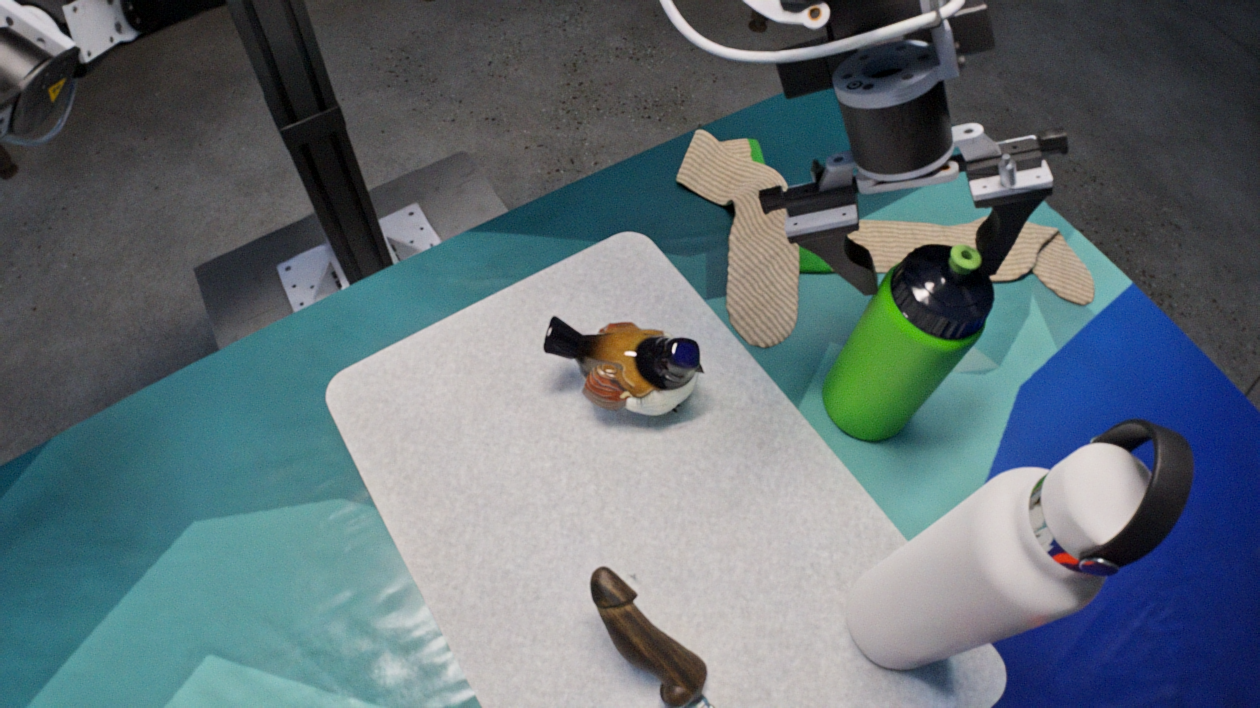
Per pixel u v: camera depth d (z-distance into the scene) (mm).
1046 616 286
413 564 479
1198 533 495
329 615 462
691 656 425
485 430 535
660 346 497
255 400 548
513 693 436
